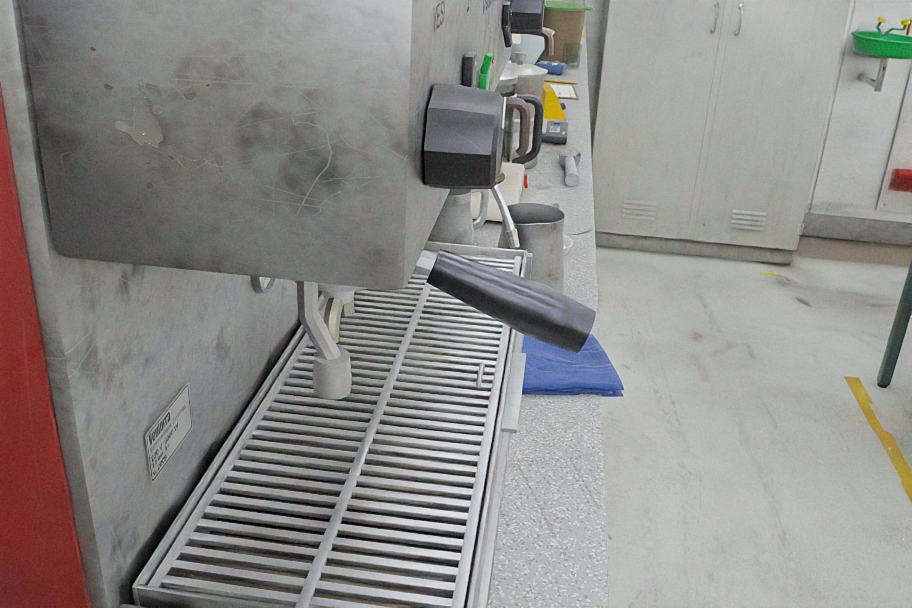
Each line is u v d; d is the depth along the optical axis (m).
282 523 0.528
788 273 3.647
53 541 0.431
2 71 0.334
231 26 0.315
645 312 3.227
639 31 3.378
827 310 3.325
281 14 0.311
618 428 2.507
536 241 1.029
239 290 0.606
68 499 0.420
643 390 2.710
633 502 2.200
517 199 1.313
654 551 2.035
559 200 1.444
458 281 0.509
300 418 0.632
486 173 0.355
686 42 3.371
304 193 0.339
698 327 3.134
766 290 3.471
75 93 0.334
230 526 0.522
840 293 3.481
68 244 0.362
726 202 3.615
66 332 0.386
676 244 3.773
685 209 3.651
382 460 0.591
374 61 0.314
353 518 0.535
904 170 3.838
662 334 3.069
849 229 4.048
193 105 0.330
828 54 3.317
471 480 0.575
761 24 3.305
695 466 2.354
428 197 0.384
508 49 0.822
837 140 3.891
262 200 0.342
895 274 3.700
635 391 2.702
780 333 3.122
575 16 2.584
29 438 0.405
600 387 0.880
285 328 0.727
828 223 4.049
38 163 0.351
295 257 0.351
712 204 3.626
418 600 0.475
